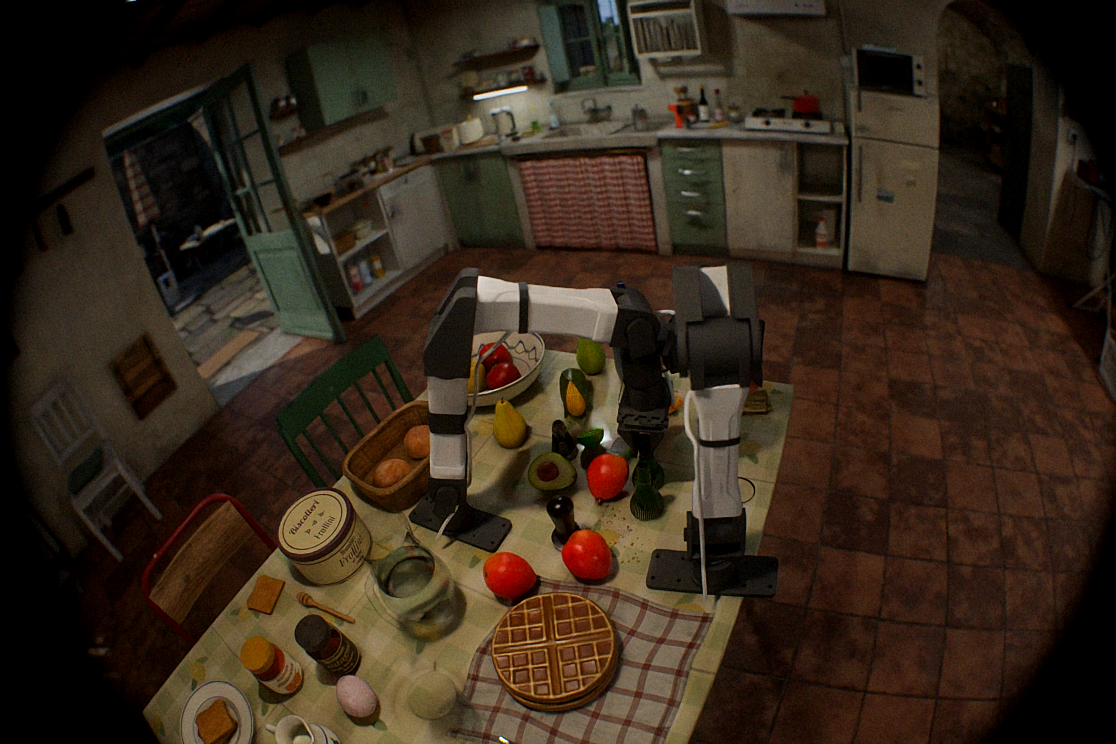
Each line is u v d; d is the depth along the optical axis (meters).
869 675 1.059
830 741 0.936
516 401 1.149
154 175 5.800
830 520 1.547
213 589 1.657
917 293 2.571
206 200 6.857
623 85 3.518
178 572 0.836
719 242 3.215
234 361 3.457
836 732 0.952
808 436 1.889
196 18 1.767
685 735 0.509
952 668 0.959
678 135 2.870
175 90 2.110
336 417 2.578
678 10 2.648
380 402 2.616
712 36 2.860
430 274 3.972
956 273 2.683
